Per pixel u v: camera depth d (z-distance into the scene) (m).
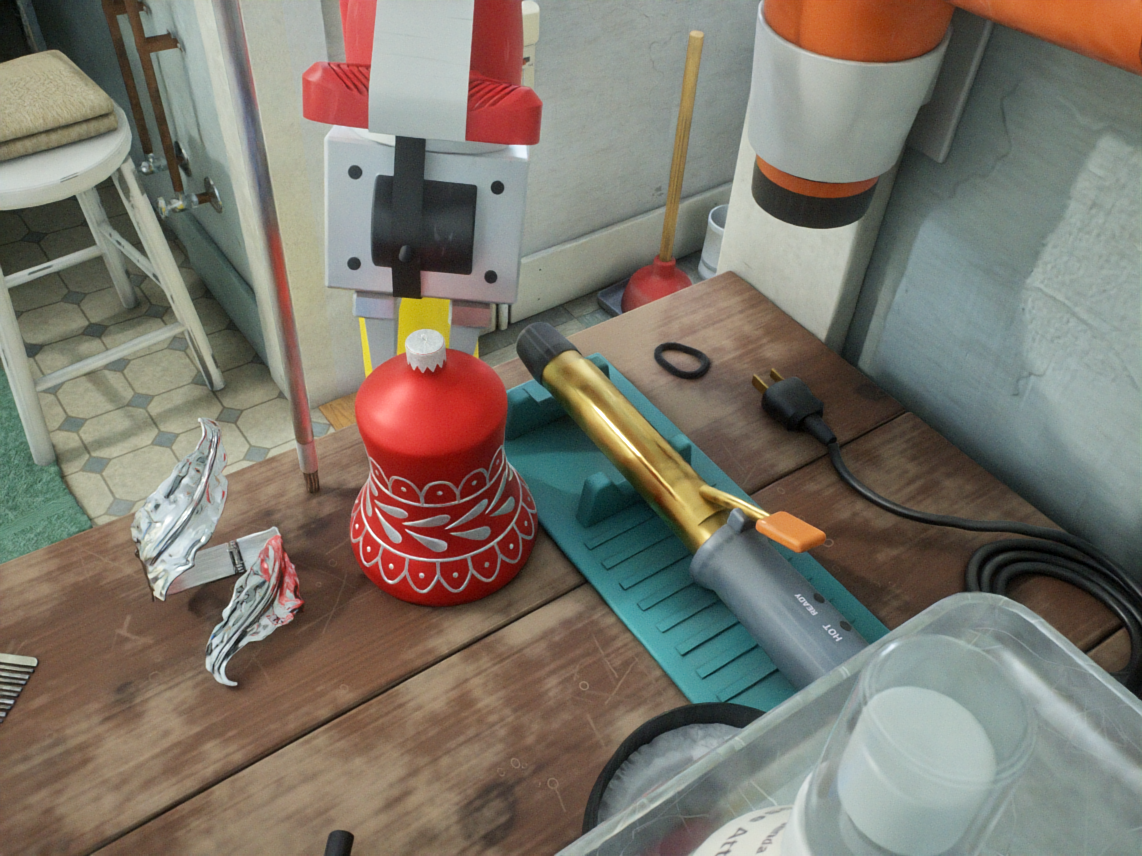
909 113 0.498
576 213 1.917
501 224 0.487
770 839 0.180
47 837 0.420
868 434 0.598
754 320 0.662
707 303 0.671
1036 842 0.223
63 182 1.434
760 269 0.679
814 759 0.232
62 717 0.453
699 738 0.425
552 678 0.477
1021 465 0.595
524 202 0.484
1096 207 0.504
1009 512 0.564
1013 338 0.567
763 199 0.545
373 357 0.529
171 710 0.458
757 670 0.481
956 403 0.616
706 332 0.651
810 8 0.461
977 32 0.513
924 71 0.480
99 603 0.492
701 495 0.503
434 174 0.476
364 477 0.553
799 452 0.585
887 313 0.633
